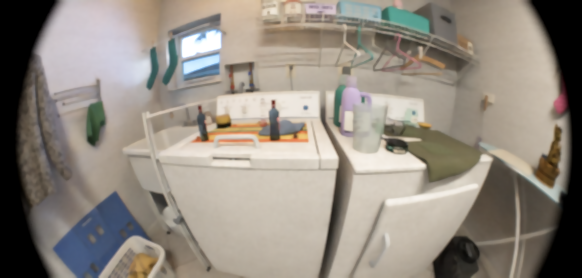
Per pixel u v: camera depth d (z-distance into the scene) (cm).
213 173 52.0
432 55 93.4
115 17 45.6
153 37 93.6
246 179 51.8
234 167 50.0
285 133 67.9
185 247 97.5
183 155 50.2
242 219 59.1
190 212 61.1
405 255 51.1
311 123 95.6
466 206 40.9
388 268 55.0
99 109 54.7
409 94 108.5
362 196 43.6
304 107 96.5
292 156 48.4
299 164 48.2
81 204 37.9
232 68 106.1
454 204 40.3
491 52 47.5
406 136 64.3
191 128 114.5
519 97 32.2
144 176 80.0
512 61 30.3
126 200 79.5
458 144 52.1
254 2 90.7
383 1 82.7
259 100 98.3
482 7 35.4
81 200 38.6
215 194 55.4
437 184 41.3
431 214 41.8
